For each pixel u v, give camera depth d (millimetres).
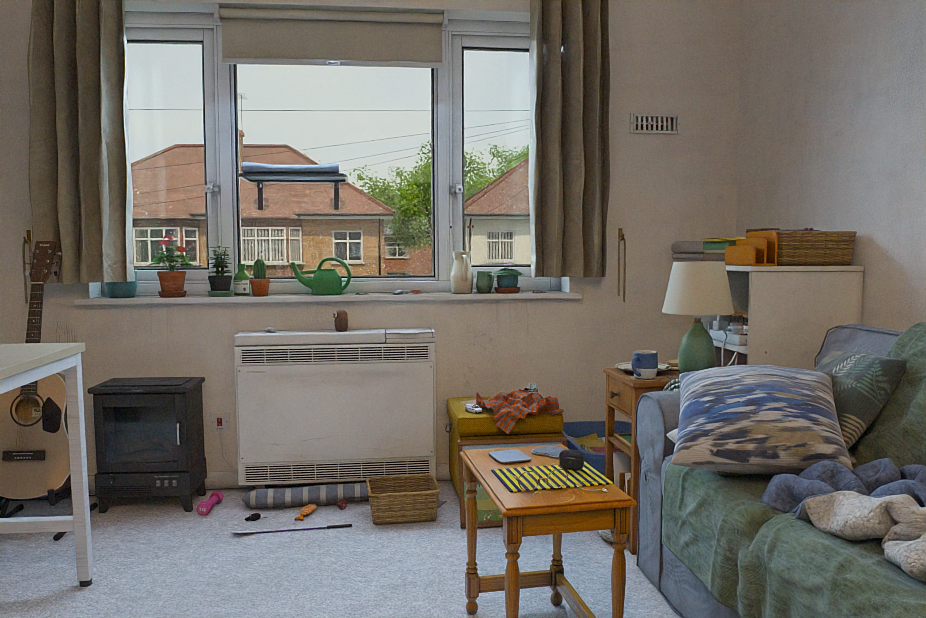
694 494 1836
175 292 3073
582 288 3316
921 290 2225
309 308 3173
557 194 3093
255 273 3112
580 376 3348
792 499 1591
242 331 3110
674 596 2066
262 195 3239
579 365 3343
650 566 2235
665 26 3267
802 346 2465
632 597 2152
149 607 2093
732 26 3305
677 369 2623
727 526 1655
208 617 2038
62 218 2853
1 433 2655
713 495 1755
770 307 2439
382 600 2145
